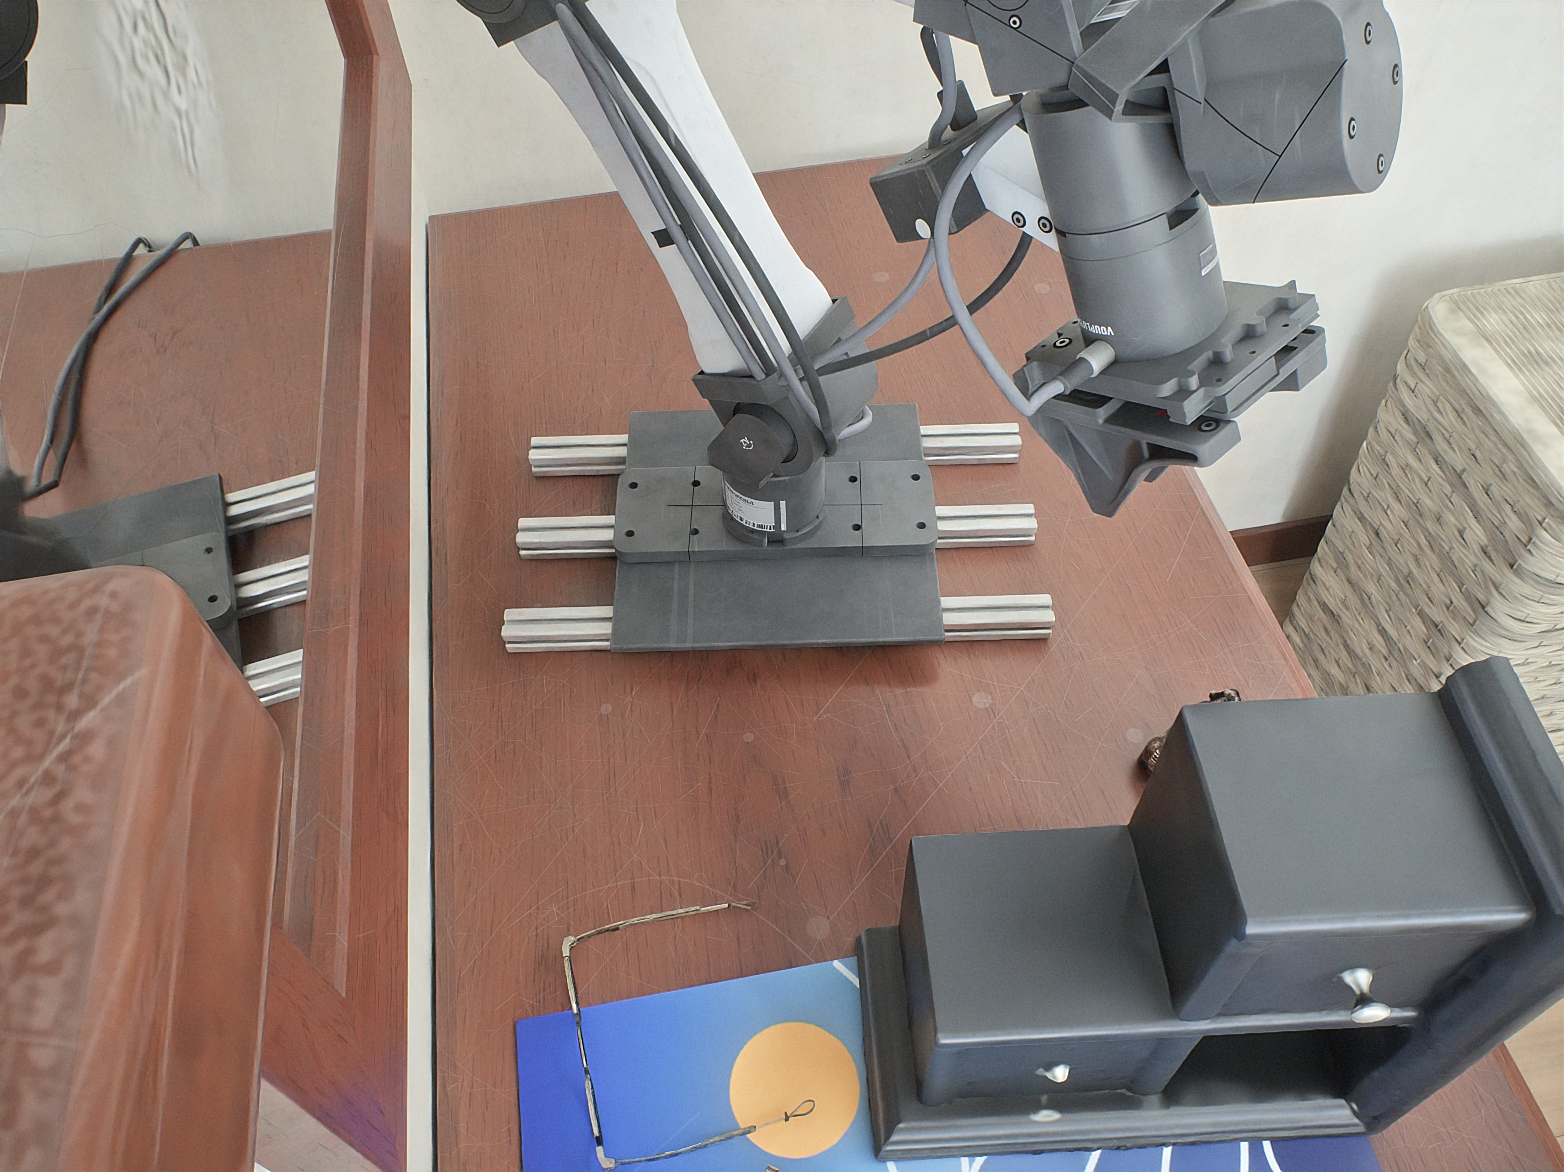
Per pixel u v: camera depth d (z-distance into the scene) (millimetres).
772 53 1000
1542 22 1110
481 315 933
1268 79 384
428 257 1014
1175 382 458
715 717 707
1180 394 457
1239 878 410
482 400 875
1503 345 1168
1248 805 428
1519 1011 429
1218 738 445
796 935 625
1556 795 404
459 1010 607
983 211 511
